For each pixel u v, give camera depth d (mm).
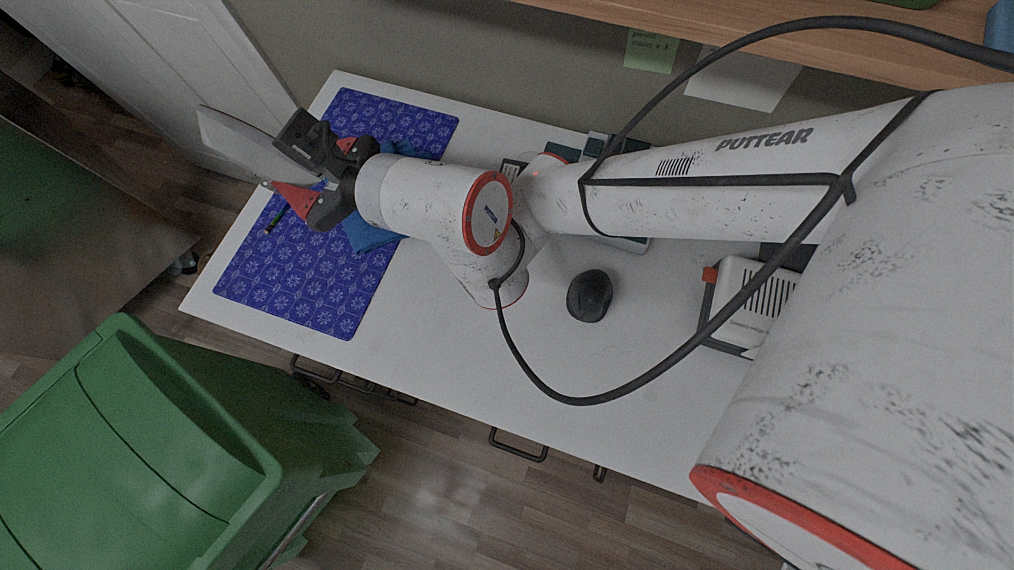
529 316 705
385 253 748
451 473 1446
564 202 414
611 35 644
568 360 677
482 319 705
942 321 118
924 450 103
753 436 134
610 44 658
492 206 387
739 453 134
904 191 155
